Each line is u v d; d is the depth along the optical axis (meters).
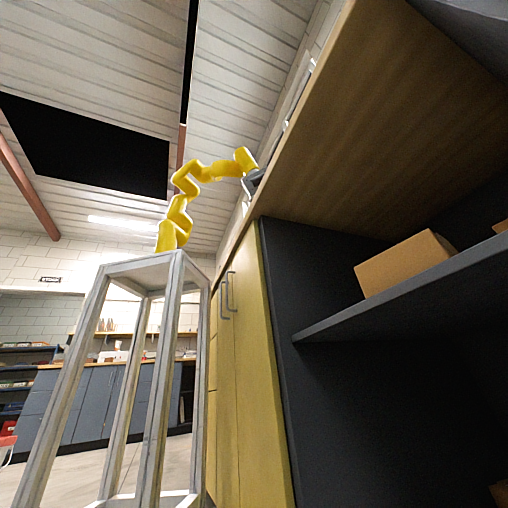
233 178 3.347
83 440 2.326
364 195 0.645
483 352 0.610
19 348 4.422
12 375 4.482
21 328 4.933
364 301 0.306
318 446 0.378
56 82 2.165
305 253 0.647
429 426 0.482
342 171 0.562
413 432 0.460
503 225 0.344
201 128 2.676
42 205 3.358
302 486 0.339
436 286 0.242
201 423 0.734
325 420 0.406
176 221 1.148
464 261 0.206
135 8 1.812
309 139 0.480
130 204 3.578
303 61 2.030
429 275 0.232
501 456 0.511
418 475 0.415
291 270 0.587
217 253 4.924
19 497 0.499
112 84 2.240
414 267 0.306
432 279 0.229
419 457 0.435
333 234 0.760
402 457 0.422
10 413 3.915
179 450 1.873
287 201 0.634
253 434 0.474
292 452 0.368
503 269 0.218
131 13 1.833
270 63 2.220
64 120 2.444
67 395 0.624
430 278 0.231
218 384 0.810
